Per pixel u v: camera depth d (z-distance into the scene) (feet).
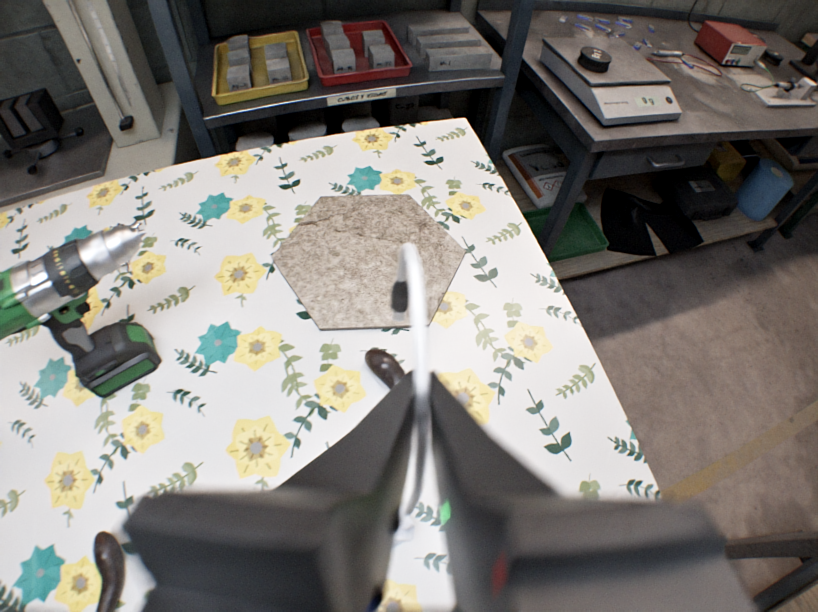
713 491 4.189
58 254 1.188
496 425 1.723
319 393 1.762
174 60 2.381
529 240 2.262
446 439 0.287
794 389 4.892
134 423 1.631
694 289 5.721
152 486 1.501
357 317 1.930
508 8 4.085
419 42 3.258
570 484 1.599
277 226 2.234
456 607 0.268
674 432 4.580
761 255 6.193
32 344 1.777
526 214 5.262
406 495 1.561
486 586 0.190
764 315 5.539
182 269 2.061
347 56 2.977
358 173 2.476
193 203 2.305
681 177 5.581
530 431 1.714
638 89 3.056
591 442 1.694
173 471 1.543
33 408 1.609
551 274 2.149
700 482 4.251
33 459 1.489
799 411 4.715
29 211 2.249
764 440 4.507
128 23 2.578
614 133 2.982
